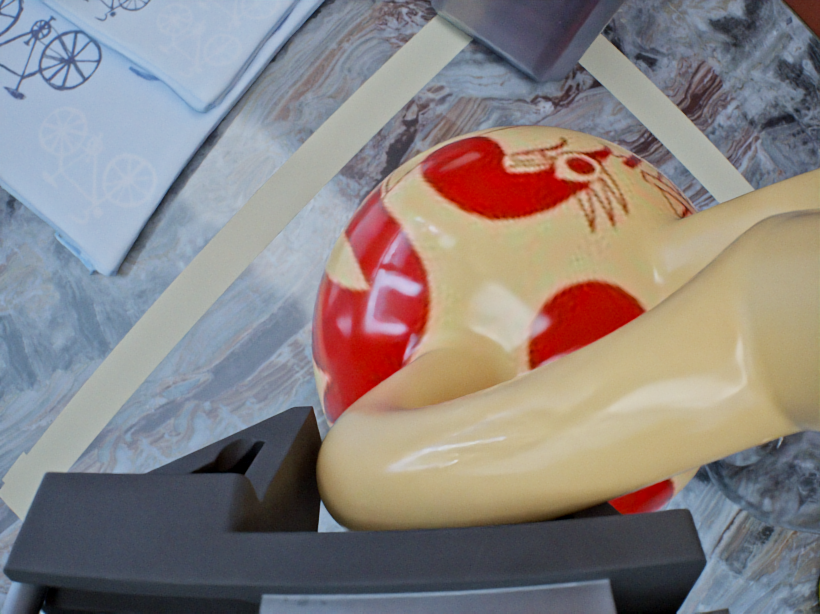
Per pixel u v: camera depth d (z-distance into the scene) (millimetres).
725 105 309
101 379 292
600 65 305
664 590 68
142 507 74
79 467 291
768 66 310
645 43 306
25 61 283
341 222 298
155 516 73
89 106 282
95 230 280
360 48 299
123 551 69
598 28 228
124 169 281
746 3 310
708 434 71
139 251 293
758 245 73
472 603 65
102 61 286
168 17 279
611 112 305
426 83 300
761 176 309
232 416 295
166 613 73
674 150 307
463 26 283
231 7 280
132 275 293
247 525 76
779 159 310
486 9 255
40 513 73
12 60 282
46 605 73
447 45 301
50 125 280
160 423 293
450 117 301
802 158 311
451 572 65
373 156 299
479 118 302
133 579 66
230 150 295
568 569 65
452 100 301
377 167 299
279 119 297
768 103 310
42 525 72
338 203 298
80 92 284
